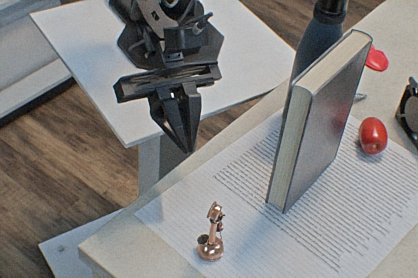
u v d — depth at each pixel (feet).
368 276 2.872
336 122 3.017
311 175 3.126
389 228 3.076
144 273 2.785
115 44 4.195
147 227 2.960
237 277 2.808
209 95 3.912
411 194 3.244
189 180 3.185
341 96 2.861
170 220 2.999
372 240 3.016
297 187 3.024
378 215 3.127
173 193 3.117
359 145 3.466
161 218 3.003
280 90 3.743
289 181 2.933
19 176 6.955
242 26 4.463
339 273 2.868
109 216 6.619
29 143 7.314
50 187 6.881
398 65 4.011
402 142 3.513
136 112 3.749
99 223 6.546
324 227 3.046
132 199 6.855
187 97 2.827
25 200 6.731
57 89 7.895
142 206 3.045
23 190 6.823
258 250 2.919
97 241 2.883
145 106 3.793
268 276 2.825
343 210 3.131
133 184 7.005
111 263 2.807
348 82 2.842
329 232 3.027
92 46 4.159
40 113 7.676
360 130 3.406
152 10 2.848
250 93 3.957
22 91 7.401
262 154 3.356
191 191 3.135
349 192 3.218
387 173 3.335
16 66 7.356
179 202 3.080
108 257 2.828
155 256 2.851
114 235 2.914
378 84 3.859
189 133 2.849
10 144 7.279
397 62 4.033
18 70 7.414
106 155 7.279
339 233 3.028
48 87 7.516
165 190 3.127
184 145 2.820
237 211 3.070
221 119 7.866
